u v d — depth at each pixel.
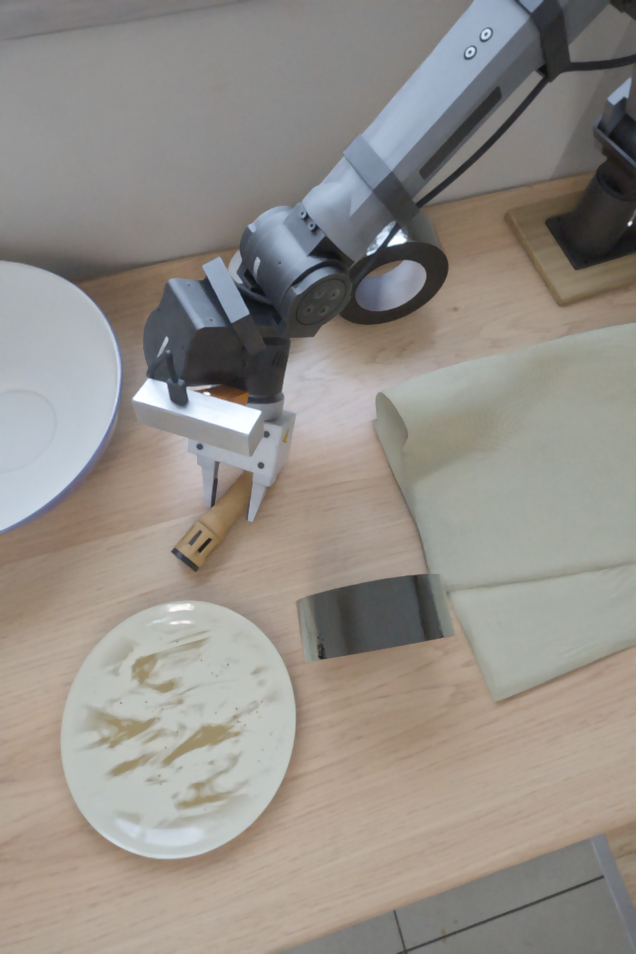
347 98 0.517
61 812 0.430
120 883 0.414
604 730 0.458
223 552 0.506
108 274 0.619
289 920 0.408
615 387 0.549
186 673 0.462
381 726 0.456
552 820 0.434
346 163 0.337
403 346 0.589
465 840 0.428
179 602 0.469
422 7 0.460
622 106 0.489
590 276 0.613
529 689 0.468
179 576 0.497
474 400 0.512
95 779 0.427
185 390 0.349
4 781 0.437
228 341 0.369
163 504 0.521
